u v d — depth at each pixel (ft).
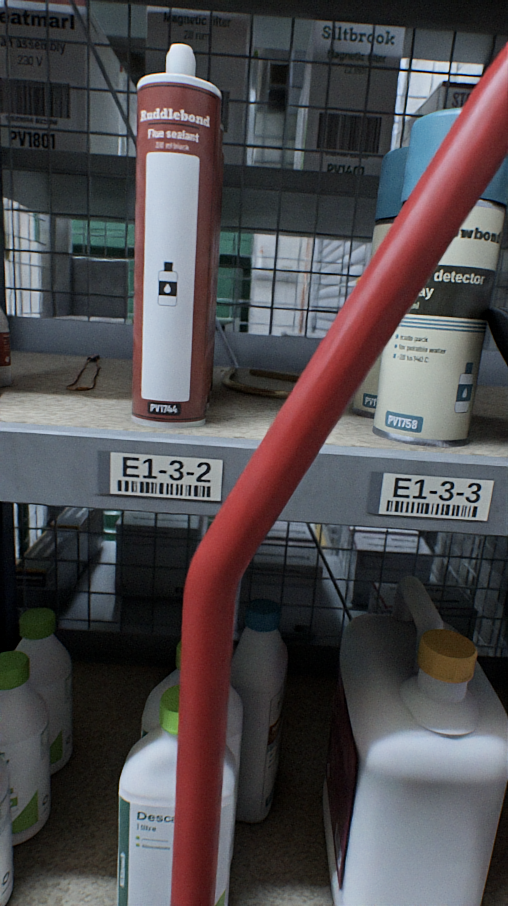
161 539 3.785
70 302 4.362
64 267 4.273
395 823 1.507
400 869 1.543
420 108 3.348
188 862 0.988
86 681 2.704
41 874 1.795
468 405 1.234
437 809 1.492
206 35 2.496
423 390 1.202
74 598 3.810
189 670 0.901
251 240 7.254
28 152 2.467
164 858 1.496
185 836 0.978
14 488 1.146
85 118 2.611
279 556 3.518
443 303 1.154
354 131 2.679
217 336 2.499
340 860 1.683
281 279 21.548
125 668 2.819
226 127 2.585
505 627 3.588
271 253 21.318
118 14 3.550
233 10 2.188
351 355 0.771
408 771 1.458
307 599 3.473
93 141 2.750
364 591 3.989
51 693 2.069
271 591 3.464
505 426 1.539
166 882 1.516
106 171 2.486
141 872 1.510
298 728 2.503
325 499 1.153
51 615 2.096
